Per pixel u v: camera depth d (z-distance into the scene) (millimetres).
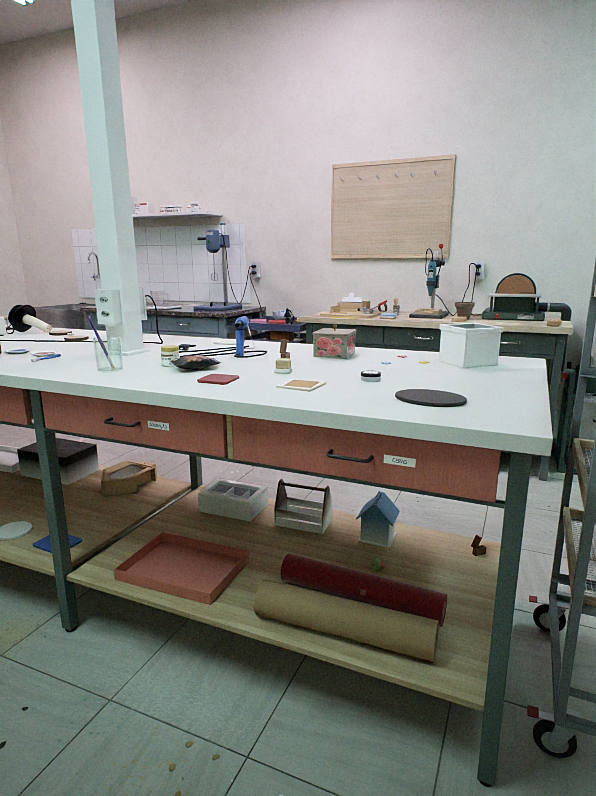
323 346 1791
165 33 3899
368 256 3664
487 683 1195
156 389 1358
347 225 3676
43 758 1342
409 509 2656
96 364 1690
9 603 1944
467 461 1082
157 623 1829
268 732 1408
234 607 1569
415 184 3433
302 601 1450
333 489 2891
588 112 2997
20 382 1523
